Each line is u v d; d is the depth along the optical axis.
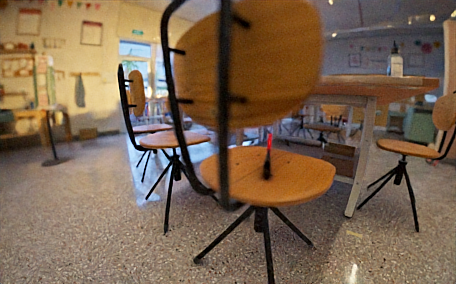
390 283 0.359
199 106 0.319
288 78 0.195
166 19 0.249
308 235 0.694
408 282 0.335
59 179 1.005
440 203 0.712
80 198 0.825
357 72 5.024
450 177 1.032
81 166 1.349
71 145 2.159
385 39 4.047
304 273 0.489
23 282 0.216
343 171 0.858
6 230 0.356
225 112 0.202
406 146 0.721
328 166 0.443
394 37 3.816
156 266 0.495
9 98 1.500
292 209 0.919
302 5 0.154
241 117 0.254
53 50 1.996
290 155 0.562
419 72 3.523
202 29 0.251
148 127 1.319
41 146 1.958
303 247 0.622
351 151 1.128
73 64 2.396
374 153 2.036
